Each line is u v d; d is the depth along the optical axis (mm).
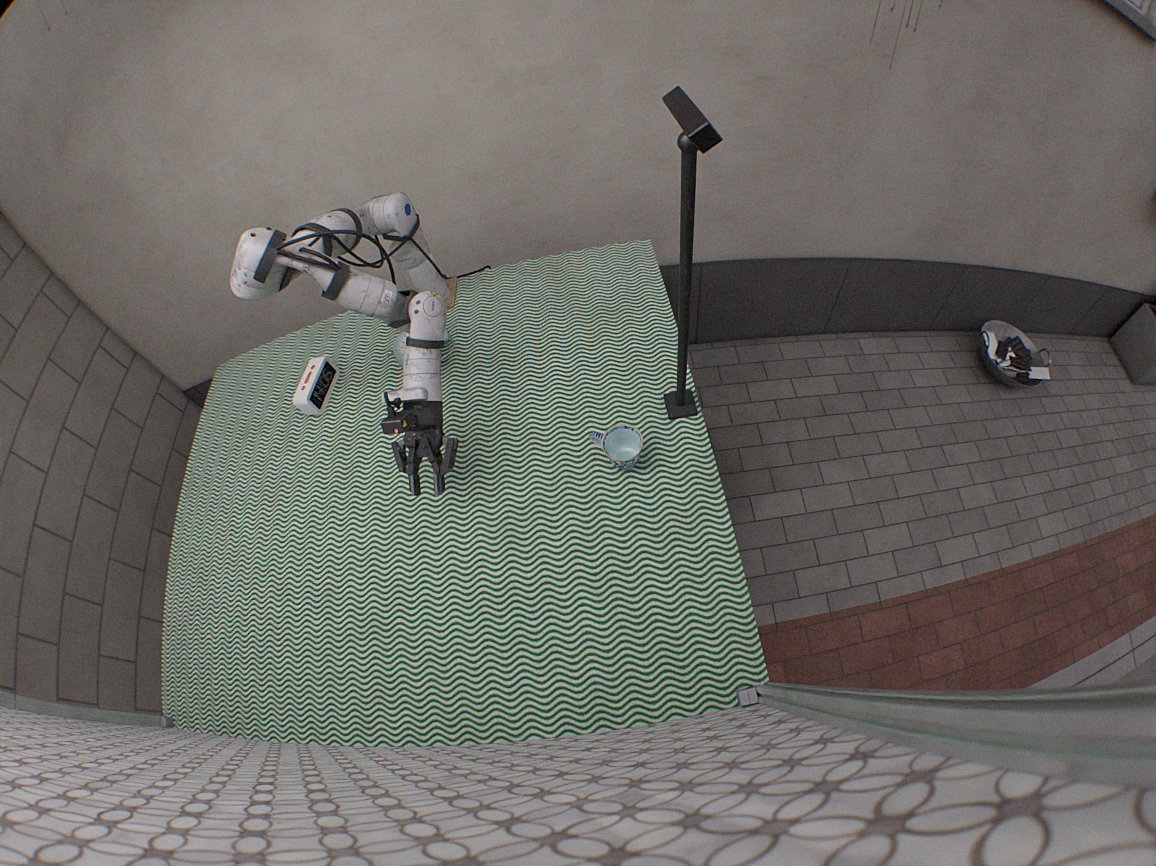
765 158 1137
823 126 1027
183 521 866
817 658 1416
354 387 993
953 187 1196
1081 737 100
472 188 1107
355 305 629
